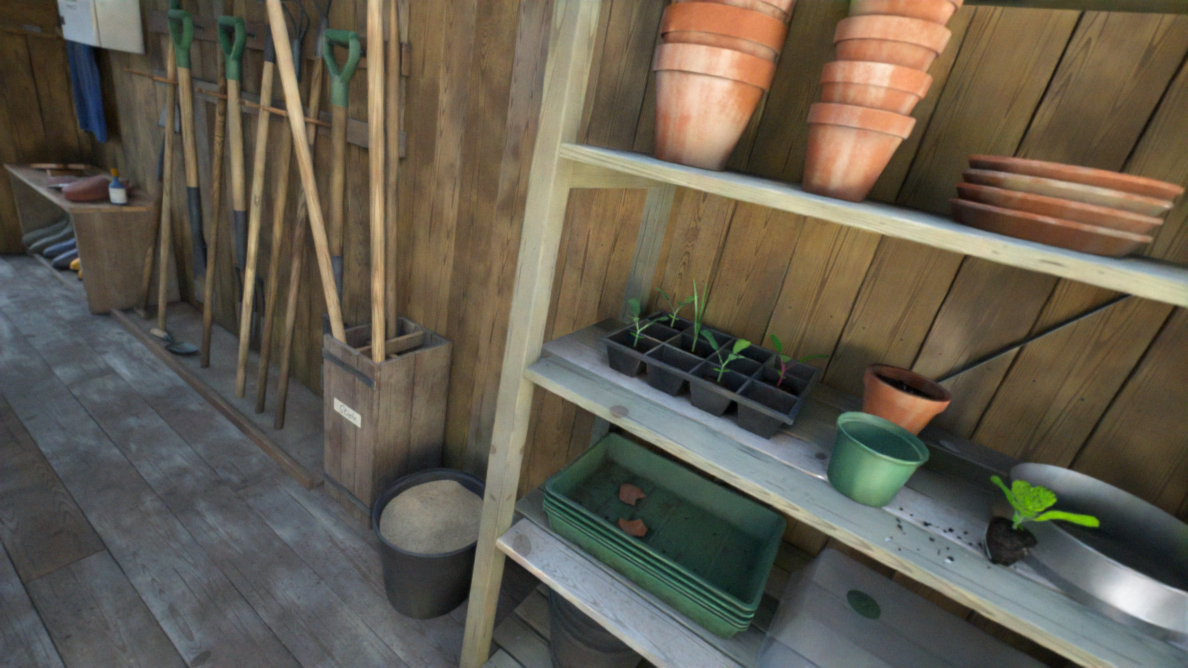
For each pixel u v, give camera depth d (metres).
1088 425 0.716
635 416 0.675
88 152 2.733
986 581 0.503
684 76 0.614
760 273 0.921
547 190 0.652
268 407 1.807
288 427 1.727
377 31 0.880
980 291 0.750
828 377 0.895
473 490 1.339
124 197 2.188
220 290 2.215
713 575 0.824
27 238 2.551
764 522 0.920
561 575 0.827
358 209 1.543
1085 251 0.466
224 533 1.324
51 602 1.091
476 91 1.193
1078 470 0.732
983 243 0.423
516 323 0.733
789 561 0.947
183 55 1.735
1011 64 0.680
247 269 1.700
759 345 0.951
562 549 0.877
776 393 0.711
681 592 0.769
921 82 0.504
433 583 1.139
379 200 1.037
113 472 1.442
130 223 2.214
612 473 1.021
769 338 0.937
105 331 2.109
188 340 2.123
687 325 0.917
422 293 1.461
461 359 1.429
